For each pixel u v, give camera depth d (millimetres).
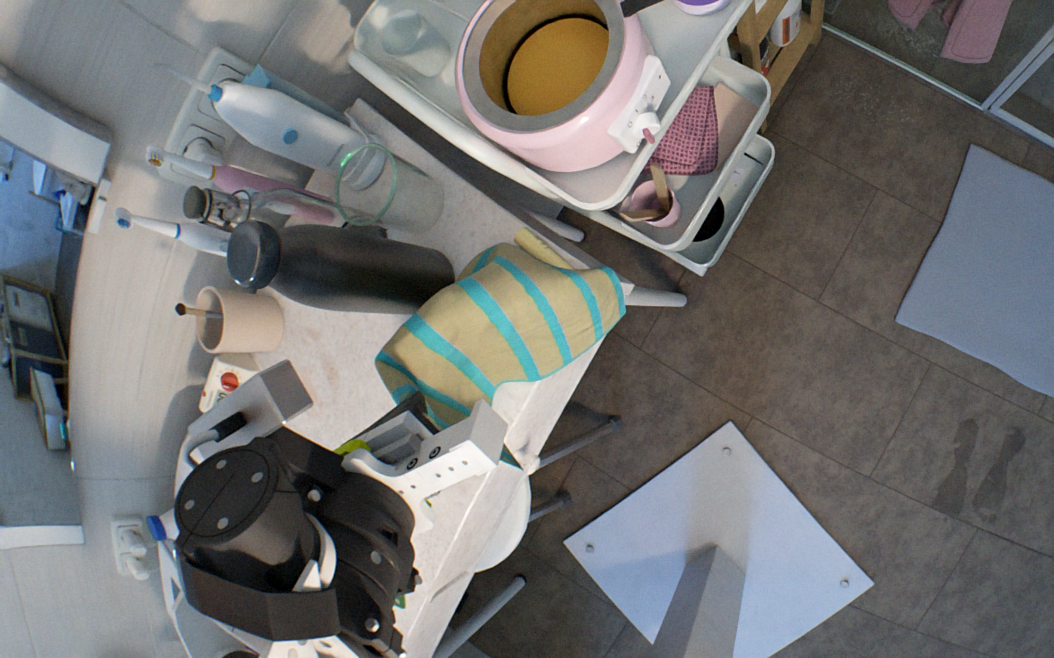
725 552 1044
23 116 116
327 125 423
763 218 1260
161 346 355
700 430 1132
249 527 103
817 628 1000
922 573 1036
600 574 1021
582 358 587
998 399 1145
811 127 1319
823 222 1258
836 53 1372
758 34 899
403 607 377
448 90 495
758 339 1187
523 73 450
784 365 1172
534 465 505
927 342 1183
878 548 1055
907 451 1117
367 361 452
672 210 724
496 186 972
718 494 1081
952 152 1302
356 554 163
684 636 681
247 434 154
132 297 306
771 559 1039
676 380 1162
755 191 1109
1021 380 1145
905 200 1271
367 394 443
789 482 1100
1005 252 1230
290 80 466
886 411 1142
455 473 218
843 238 1248
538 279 412
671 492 1081
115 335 278
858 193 1276
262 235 257
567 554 1043
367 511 184
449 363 369
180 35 309
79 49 188
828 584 1022
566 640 976
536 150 394
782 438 1128
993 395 1147
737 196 1139
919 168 1292
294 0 429
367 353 454
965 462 1107
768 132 1316
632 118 420
